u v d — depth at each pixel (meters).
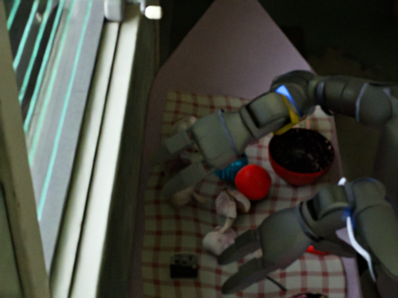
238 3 1.841
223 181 1.417
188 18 3.328
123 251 1.691
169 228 1.333
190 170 1.245
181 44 1.717
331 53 3.186
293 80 1.335
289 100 1.255
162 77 1.630
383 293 1.021
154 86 1.607
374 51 3.207
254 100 1.219
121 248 1.640
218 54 1.694
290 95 1.274
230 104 1.571
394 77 3.087
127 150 1.665
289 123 1.234
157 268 1.270
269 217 1.178
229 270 1.273
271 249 1.135
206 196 1.389
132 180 1.833
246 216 1.359
